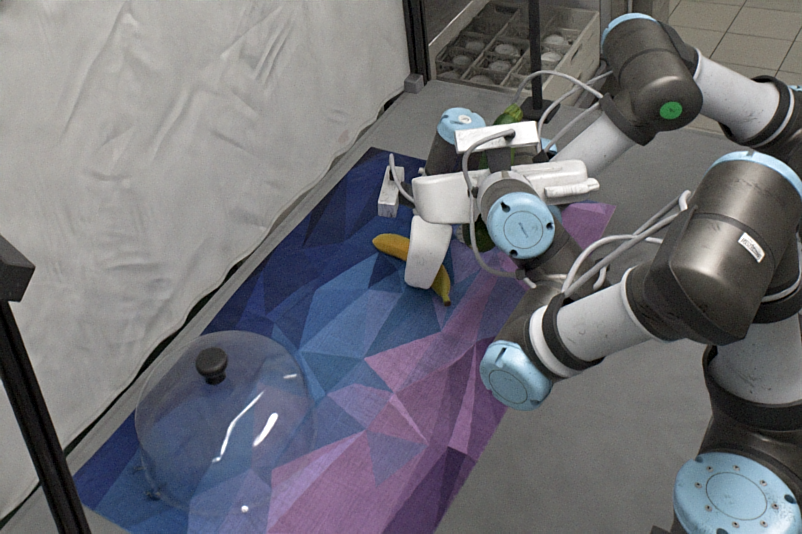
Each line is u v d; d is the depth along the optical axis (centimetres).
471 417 127.6
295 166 168.9
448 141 135.3
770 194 84.2
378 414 130.1
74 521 93.4
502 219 99.7
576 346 89.6
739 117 129.1
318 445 127.6
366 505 119.7
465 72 295.7
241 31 149.8
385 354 138.4
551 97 285.3
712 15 369.2
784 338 88.6
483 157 127.5
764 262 80.0
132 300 140.6
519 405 94.8
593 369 131.2
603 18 321.7
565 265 101.0
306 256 158.1
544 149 128.2
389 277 151.0
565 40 304.8
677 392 126.6
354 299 148.2
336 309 147.1
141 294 142.2
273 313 148.6
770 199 83.8
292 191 169.7
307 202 170.0
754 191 84.1
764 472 88.2
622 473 118.5
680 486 88.1
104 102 128.6
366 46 181.0
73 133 124.9
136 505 125.0
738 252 79.1
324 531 117.8
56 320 128.4
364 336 141.7
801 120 128.2
